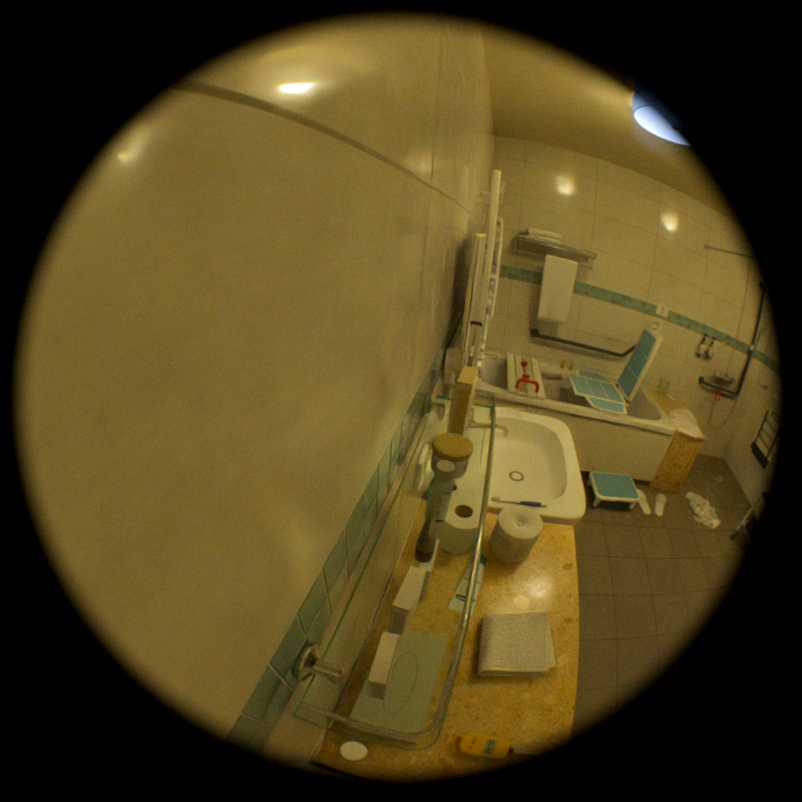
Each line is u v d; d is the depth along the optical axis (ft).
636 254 6.977
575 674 1.498
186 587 0.335
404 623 0.823
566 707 1.273
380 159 0.686
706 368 7.423
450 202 1.763
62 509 0.167
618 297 7.678
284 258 0.452
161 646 0.267
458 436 1.680
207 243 0.301
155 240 0.232
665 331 7.547
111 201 0.166
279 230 0.420
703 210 5.477
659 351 7.850
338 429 0.806
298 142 0.384
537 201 7.266
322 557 0.838
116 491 0.235
